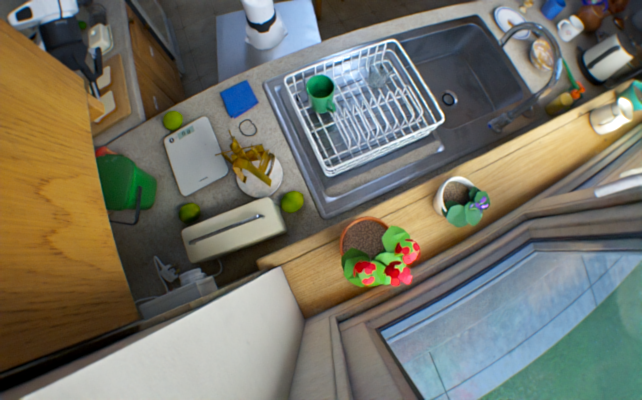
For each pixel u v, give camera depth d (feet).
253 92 2.704
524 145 2.126
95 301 0.601
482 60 3.175
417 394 0.766
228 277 2.497
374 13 6.297
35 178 0.529
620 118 1.827
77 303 0.538
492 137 2.703
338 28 6.210
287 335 1.299
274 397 0.781
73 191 0.665
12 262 0.397
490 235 1.786
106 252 0.725
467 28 3.001
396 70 2.814
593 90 2.852
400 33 2.862
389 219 2.023
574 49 2.942
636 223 0.842
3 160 0.436
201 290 1.547
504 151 2.109
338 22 6.238
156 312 1.498
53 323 0.444
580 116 2.197
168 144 2.609
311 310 1.930
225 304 0.796
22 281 0.407
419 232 2.012
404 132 2.713
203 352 0.554
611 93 2.240
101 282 0.653
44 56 0.646
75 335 0.489
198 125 2.637
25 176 0.496
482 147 2.688
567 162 2.108
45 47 1.067
